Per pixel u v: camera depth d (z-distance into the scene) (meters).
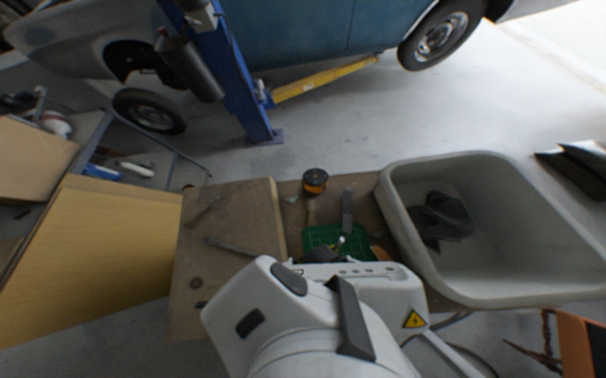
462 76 2.050
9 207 0.656
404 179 0.438
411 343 1.044
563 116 1.633
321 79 1.666
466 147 1.608
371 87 2.160
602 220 1.212
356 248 0.406
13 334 0.480
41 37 1.259
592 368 0.695
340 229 0.430
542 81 1.862
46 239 0.576
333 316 0.084
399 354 0.080
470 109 1.808
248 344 0.087
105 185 0.777
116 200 0.775
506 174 0.331
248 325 0.088
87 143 0.777
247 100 1.353
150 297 0.782
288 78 2.470
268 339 0.084
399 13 1.290
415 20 1.343
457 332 1.041
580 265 0.260
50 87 1.788
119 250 0.734
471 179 0.397
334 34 1.395
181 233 0.411
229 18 1.236
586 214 1.241
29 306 0.514
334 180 0.499
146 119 1.948
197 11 0.716
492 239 0.376
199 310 0.332
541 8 1.348
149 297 0.779
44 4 1.463
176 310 0.337
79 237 0.643
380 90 2.114
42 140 0.658
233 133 2.085
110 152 1.846
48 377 1.190
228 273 0.357
